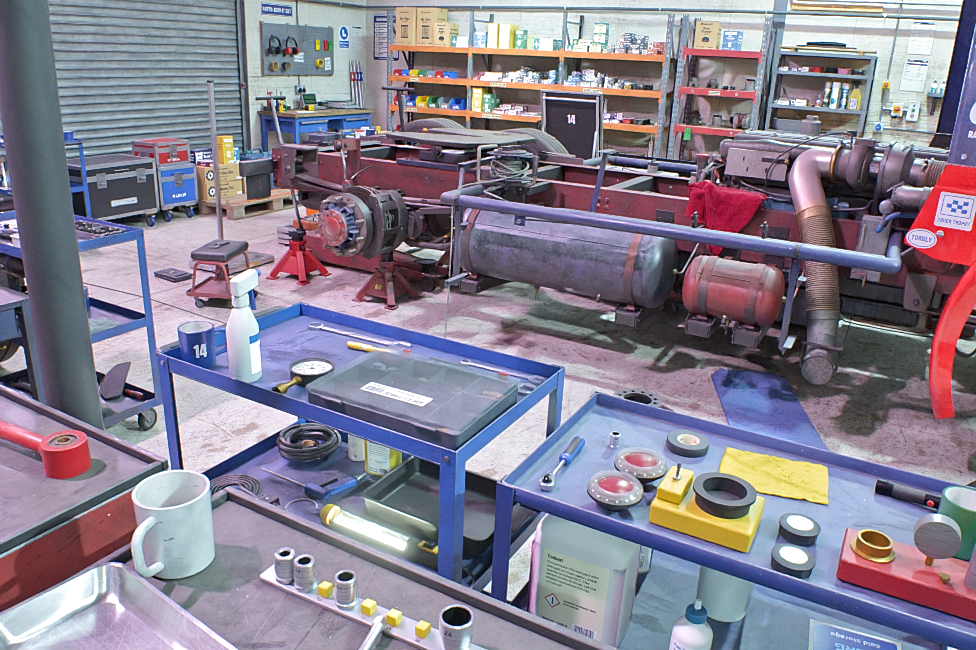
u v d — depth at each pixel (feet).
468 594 2.606
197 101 25.476
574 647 2.430
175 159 22.640
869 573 3.609
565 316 15.857
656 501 4.120
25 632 2.287
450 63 30.346
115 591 2.495
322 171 16.541
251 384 5.141
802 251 9.726
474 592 2.613
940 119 14.633
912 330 15.995
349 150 15.947
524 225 11.776
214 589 2.613
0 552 2.725
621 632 4.620
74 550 3.012
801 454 4.904
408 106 29.988
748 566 3.675
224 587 2.626
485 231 12.965
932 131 22.621
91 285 16.488
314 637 2.421
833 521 4.219
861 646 4.692
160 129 24.414
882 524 4.203
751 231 12.339
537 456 4.727
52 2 20.379
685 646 4.168
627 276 11.797
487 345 14.053
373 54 32.039
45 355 4.596
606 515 4.202
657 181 15.683
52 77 4.177
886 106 23.124
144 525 2.488
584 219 11.135
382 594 2.638
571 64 27.858
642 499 4.373
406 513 5.678
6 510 2.977
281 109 27.152
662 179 15.618
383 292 15.976
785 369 13.546
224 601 2.558
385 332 6.444
